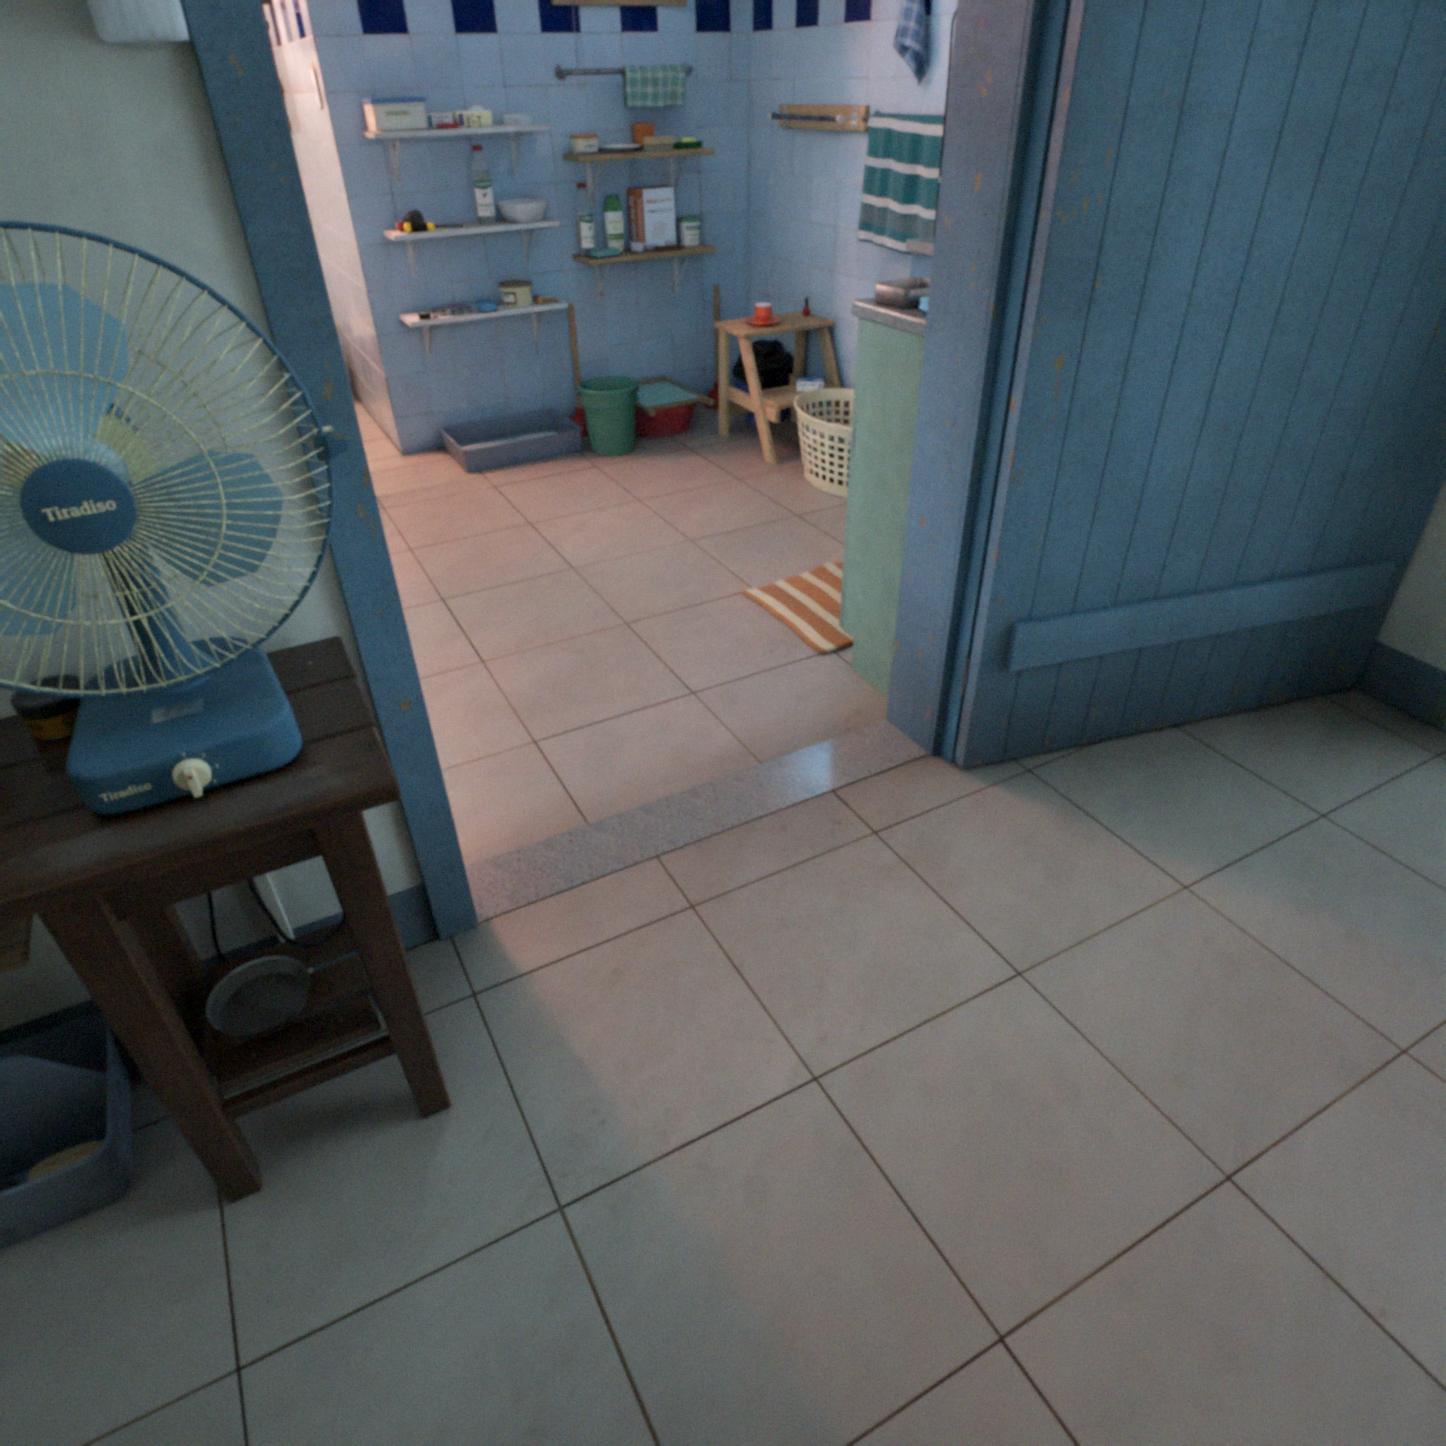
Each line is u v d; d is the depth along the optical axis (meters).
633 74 3.330
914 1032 1.434
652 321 3.916
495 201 3.405
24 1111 1.219
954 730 1.948
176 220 0.951
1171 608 1.845
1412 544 1.967
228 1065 1.175
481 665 2.360
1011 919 1.622
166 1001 1.056
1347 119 1.403
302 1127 1.321
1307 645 2.049
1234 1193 1.217
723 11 3.445
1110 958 1.546
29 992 1.300
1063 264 1.405
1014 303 1.478
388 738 1.359
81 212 0.912
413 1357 1.077
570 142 3.424
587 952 1.579
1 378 0.715
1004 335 1.516
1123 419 1.588
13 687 0.869
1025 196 1.398
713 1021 1.459
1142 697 1.988
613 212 3.560
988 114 1.386
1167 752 2.006
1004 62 1.333
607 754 2.040
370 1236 1.193
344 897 1.064
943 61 2.741
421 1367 1.069
